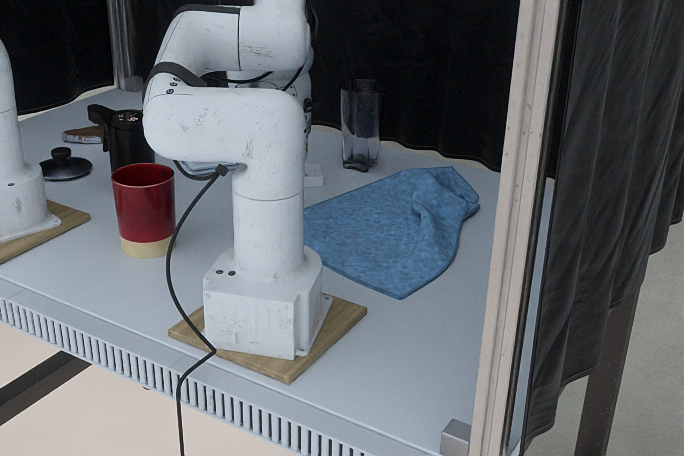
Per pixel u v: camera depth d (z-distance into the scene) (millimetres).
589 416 1502
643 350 1659
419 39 1480
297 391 927
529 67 654
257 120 888
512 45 1389
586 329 926
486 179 1455
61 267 1154
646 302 1618
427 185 1305
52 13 1665
